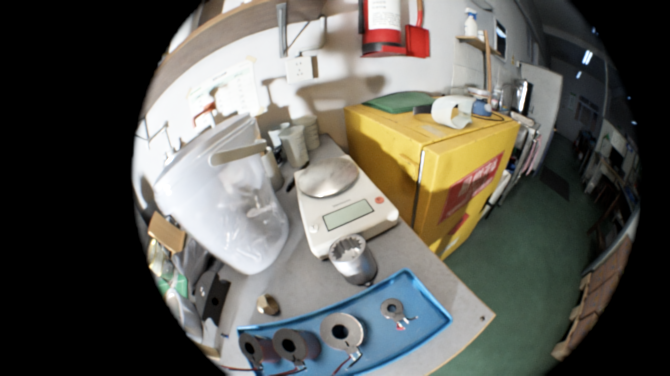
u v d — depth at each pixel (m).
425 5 0.433
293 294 0.141
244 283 0.131
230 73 0.250
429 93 0.757
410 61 0.598
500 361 0.238
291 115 0.473
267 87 0.368
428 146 0.267
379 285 0.151
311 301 0.138
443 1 0.439
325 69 0.450
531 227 1.003
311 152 0.447
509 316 0.489
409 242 0.214
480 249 0.943
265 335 0.078
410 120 0.378
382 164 0.423
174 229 0.102
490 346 0.366
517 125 0.463
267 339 0.070
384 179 0.445
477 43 0.615
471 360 0.327
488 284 0.720
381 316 0.129
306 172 0.273
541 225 0.990
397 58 0.561
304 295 0.143
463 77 0.815
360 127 0.468
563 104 3.508
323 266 0.181
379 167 0.447
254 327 0.075
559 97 0.886
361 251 0.149
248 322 0.083
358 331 0.091
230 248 0.152
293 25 0.287
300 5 0.182
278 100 0.416
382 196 0.239
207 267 0.116
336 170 0.276
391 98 0.527
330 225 0.194
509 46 0.912
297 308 0.127
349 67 0.491
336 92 0.522
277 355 0.057
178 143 0.188
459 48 0.671
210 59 0.159
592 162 1.089
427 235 0.413
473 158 0.329
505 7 0.575
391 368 0.075
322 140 0.517
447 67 0.718
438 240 0.517
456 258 0.916
